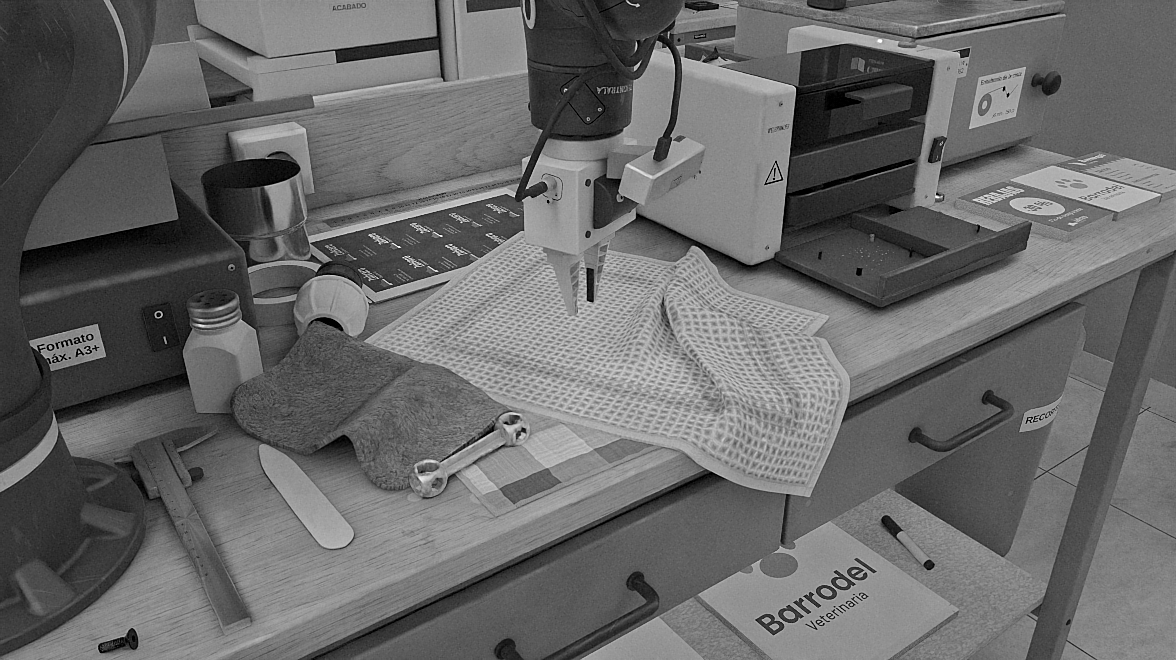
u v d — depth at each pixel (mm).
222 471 711
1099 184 1244
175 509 660
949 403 1008
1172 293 1283
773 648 1450
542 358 855
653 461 721
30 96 473
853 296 976
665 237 1120
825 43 1186
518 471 708
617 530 762
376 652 653
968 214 1184
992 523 1834
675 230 1099
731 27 2971
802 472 819
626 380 817
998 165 1358
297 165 1027
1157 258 1220
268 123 1134
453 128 1283
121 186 763
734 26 2977
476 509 670
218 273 796
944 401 1000
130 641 551
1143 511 2045
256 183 1056
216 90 2286
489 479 699
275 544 638
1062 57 2361
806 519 925
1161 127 2217
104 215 764
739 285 1001
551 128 665
